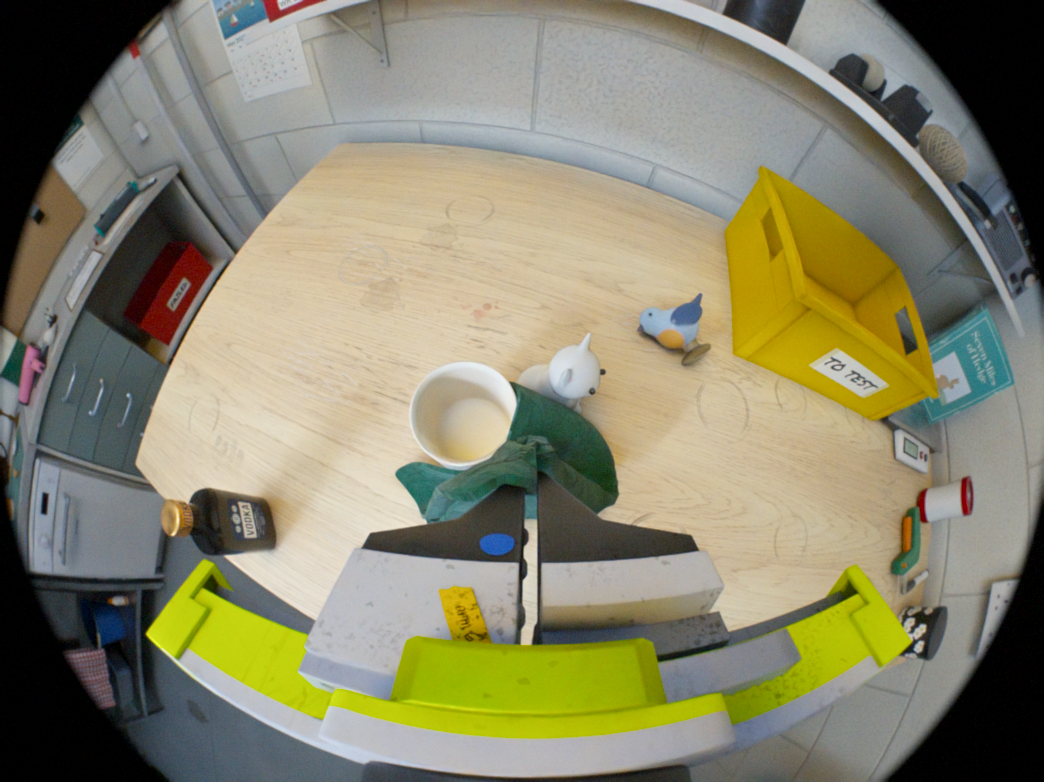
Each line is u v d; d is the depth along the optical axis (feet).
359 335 1.213
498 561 0.222
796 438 1.159
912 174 0.645
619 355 1.236
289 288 1.285
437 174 1.579
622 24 0.829
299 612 3.028
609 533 0.251
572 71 1.148
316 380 1.141
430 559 0.211
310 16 0.544
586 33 0.925
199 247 3.378
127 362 2.109
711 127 1.178
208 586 0.184
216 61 0.861
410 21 0.937
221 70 0.961
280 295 1.270
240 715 2.157
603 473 0.932
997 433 0.563
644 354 1.245
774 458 1.125
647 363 1.232
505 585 0.193
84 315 1.303
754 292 1.164
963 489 0.667
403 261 1.345
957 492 0.711
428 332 1.229
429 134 1.701
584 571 0.202
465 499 0.336
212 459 0.995
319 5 0.503
